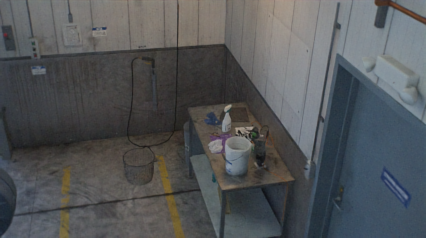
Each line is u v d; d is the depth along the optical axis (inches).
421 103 90.17
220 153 166.27
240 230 167.21
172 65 224.88
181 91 233.13
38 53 203.05
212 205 178.32
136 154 224.81
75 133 229.86
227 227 168.31
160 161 220.48
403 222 110.02
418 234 105.01
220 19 219.40
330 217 146.17
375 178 119.83
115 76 220.30
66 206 191.36
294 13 143.52
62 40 205.68
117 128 234.39
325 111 129.49
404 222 109.65
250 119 187.79
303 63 140.54
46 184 203.15
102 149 227.56
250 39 187.11
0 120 200.03
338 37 118.72
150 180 207.52
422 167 101.47
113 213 188.61
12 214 122.86
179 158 223.08
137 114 233.31
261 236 165.00
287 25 149.62
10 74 207.37
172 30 216.13
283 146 162.91
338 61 118.84
